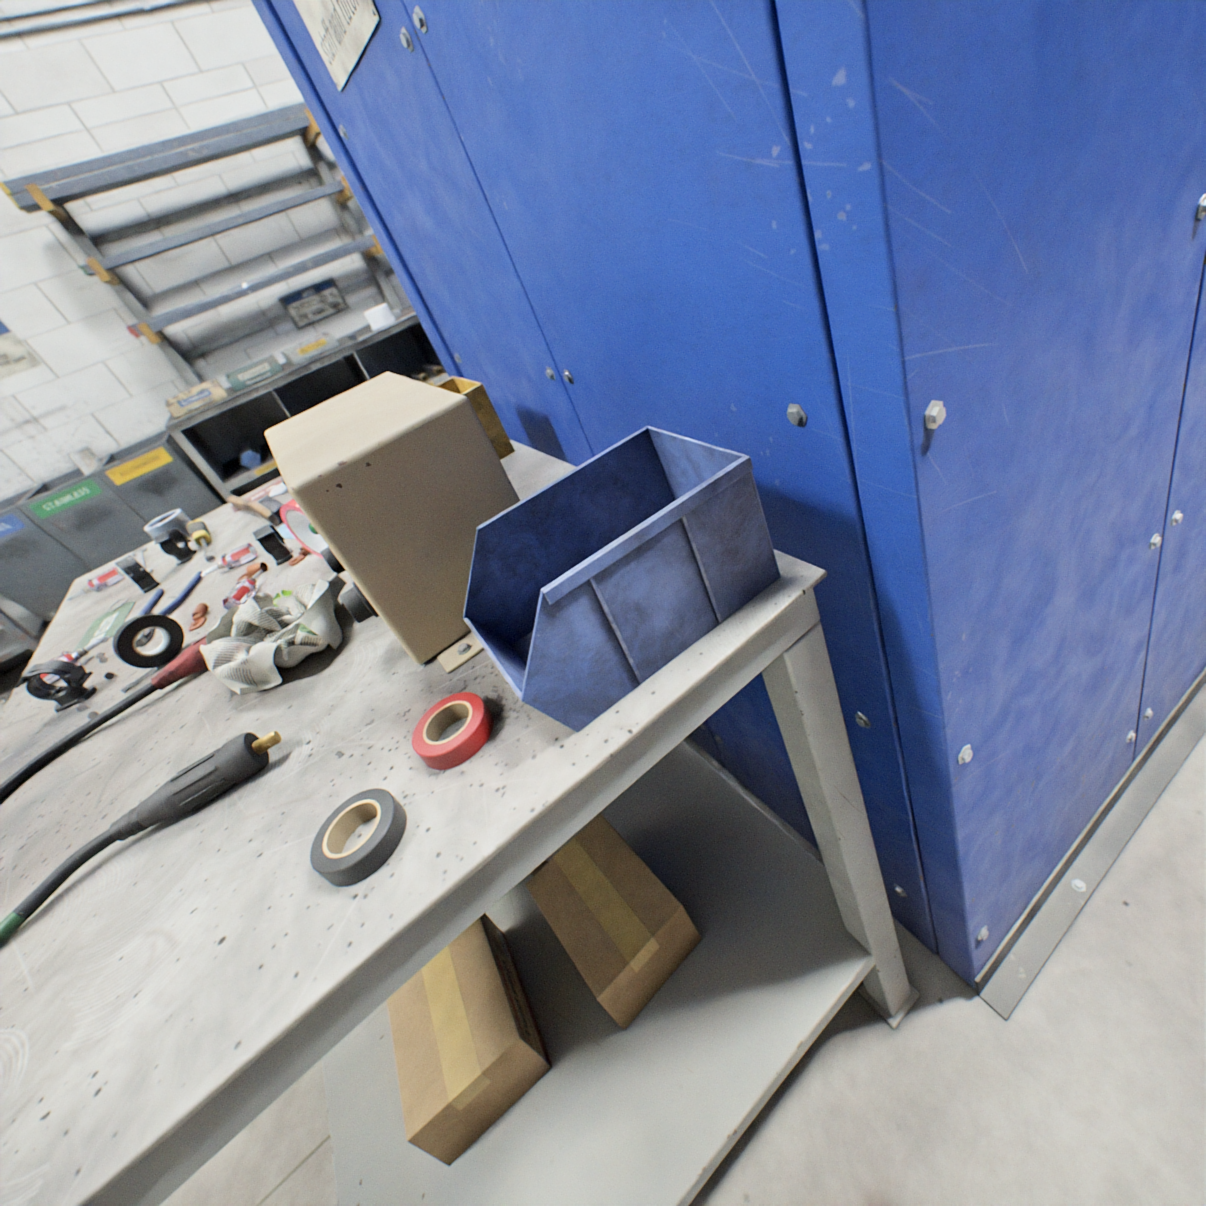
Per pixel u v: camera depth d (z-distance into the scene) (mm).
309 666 679
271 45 3311
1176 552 897
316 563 917
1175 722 1170
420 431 539
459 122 730
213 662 659
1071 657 779
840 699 769
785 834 1023
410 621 582
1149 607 901
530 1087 853
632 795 1183
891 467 486
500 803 437
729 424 630
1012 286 473
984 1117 849
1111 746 997
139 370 3369
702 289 547
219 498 3428
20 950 477
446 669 583
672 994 888
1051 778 871
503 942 1002
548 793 430
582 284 710
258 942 410
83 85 2992
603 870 959
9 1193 337
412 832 441
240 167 3371
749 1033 822
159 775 604
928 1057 912
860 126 358
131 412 3399
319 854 429
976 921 860
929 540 509
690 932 908
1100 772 1004
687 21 410
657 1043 847
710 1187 880
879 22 332
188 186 3277
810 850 1204
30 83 2905
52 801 629
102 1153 338
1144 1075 836
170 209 3263
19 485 3242
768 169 422
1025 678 713
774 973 867
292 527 905
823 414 512
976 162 409
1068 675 792
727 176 454
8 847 590
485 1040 820
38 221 3027
